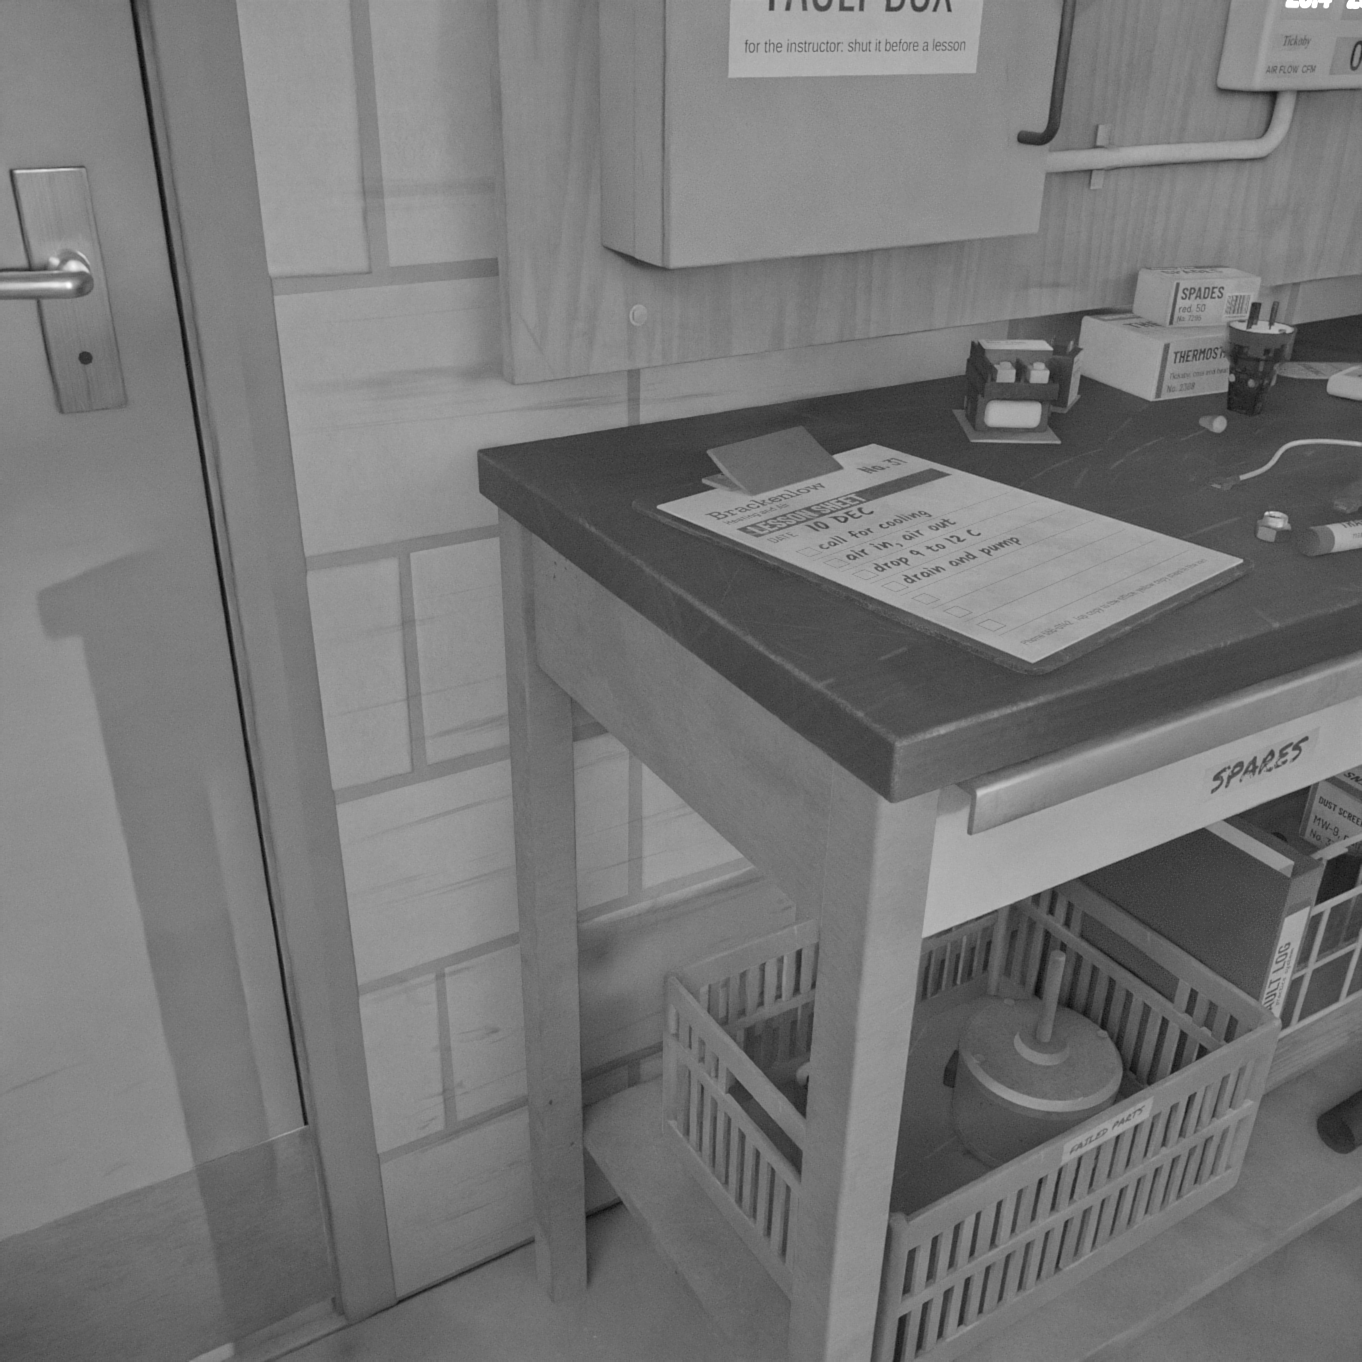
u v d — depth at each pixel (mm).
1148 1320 1104
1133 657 691
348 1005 1170
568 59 873
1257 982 1176
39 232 820
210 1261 1227
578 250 931
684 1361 1304
